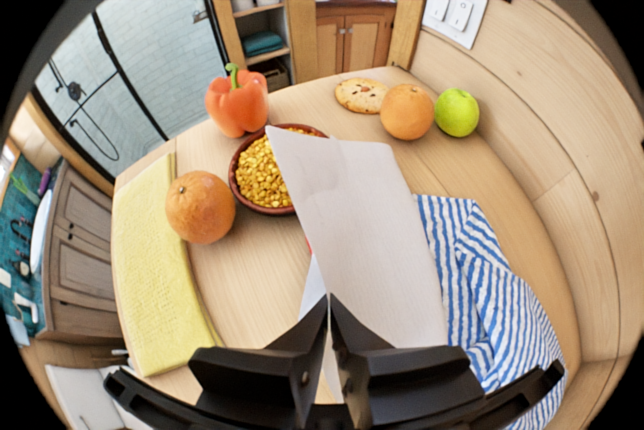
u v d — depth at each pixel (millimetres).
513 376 111
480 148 284
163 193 237
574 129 121
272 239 223
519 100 193
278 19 832
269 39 846
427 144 281
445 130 281
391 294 157
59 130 344
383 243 166
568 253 179
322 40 1027
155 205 230
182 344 160
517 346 126
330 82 346
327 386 159
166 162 260
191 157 276
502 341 135
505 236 220
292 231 227
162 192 237
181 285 188
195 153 279
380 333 146
